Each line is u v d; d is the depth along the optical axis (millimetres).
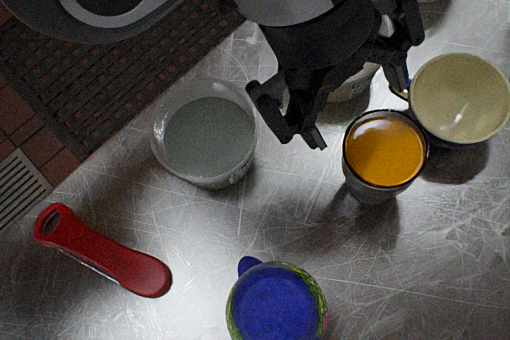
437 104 634
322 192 625
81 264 626
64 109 1709
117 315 604
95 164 663
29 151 1681
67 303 614
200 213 631
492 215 599
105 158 664
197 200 636
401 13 390
